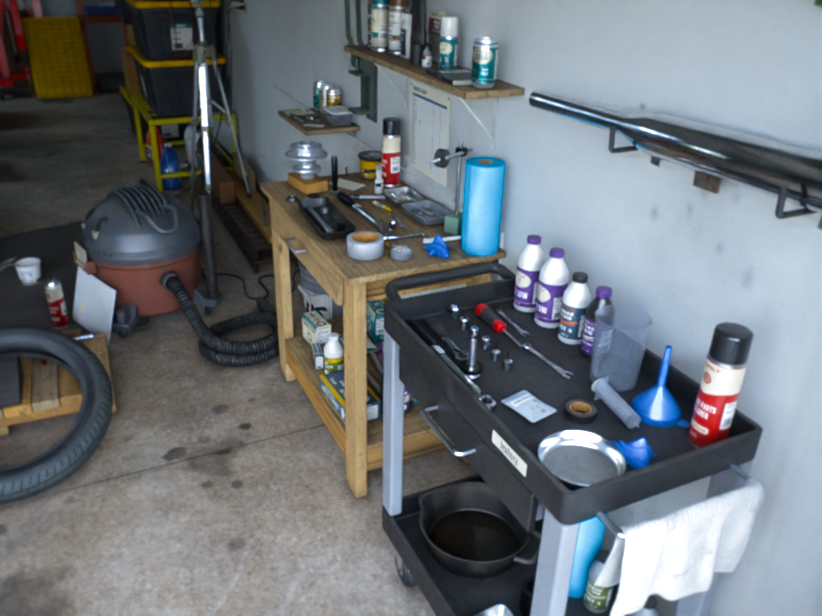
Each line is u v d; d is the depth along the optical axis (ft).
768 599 5.056
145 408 9.222
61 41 24.581
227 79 17.011
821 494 4.521
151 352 10.420
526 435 4.588
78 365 8.549
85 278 10.832
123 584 6.774
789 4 4.136
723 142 4.329
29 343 8.635
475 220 6.929
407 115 8.800
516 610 5.936
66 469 7.797
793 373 4.547
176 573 6.903
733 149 4.258
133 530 7.376
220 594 6.699
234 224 13.986
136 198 10.487
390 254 7.068
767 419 4.790
